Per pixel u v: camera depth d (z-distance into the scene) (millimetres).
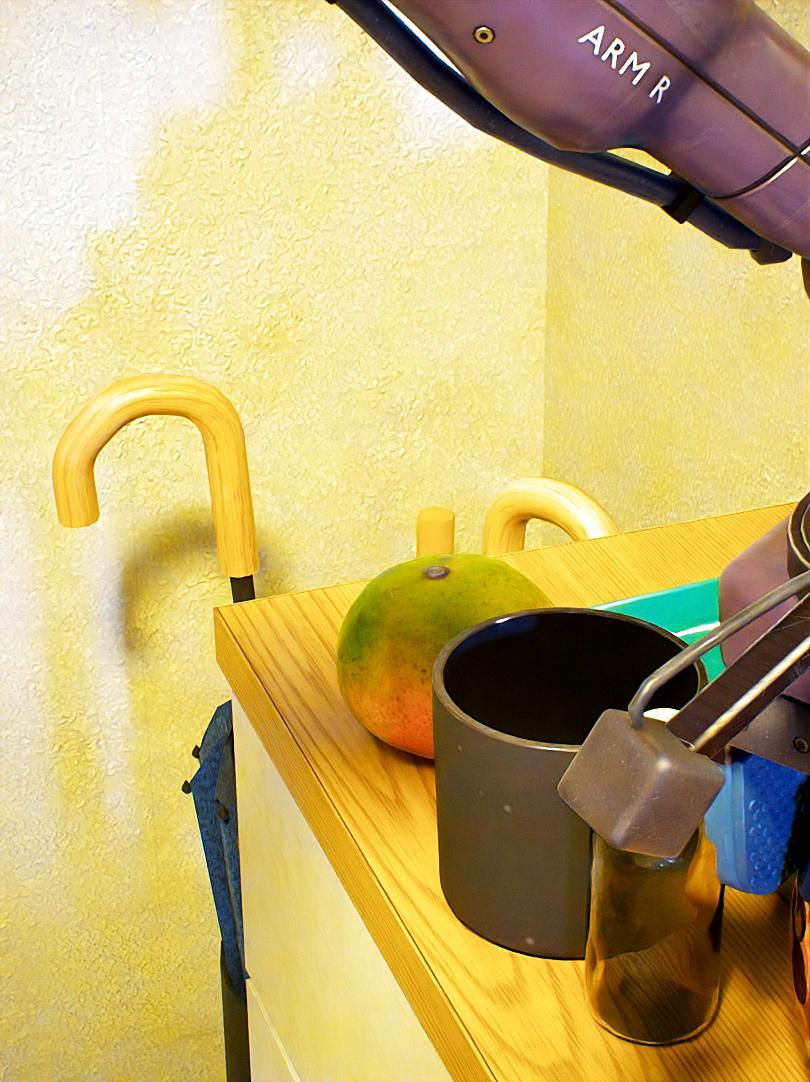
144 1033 1715
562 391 1556
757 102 488
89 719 1582
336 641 914
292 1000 932
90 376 1472
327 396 1534
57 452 1307
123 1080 1728
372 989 813
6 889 1620
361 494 1575
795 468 1261
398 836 801
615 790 525
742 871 646
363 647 820
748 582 587
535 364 1575
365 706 821
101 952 1670
